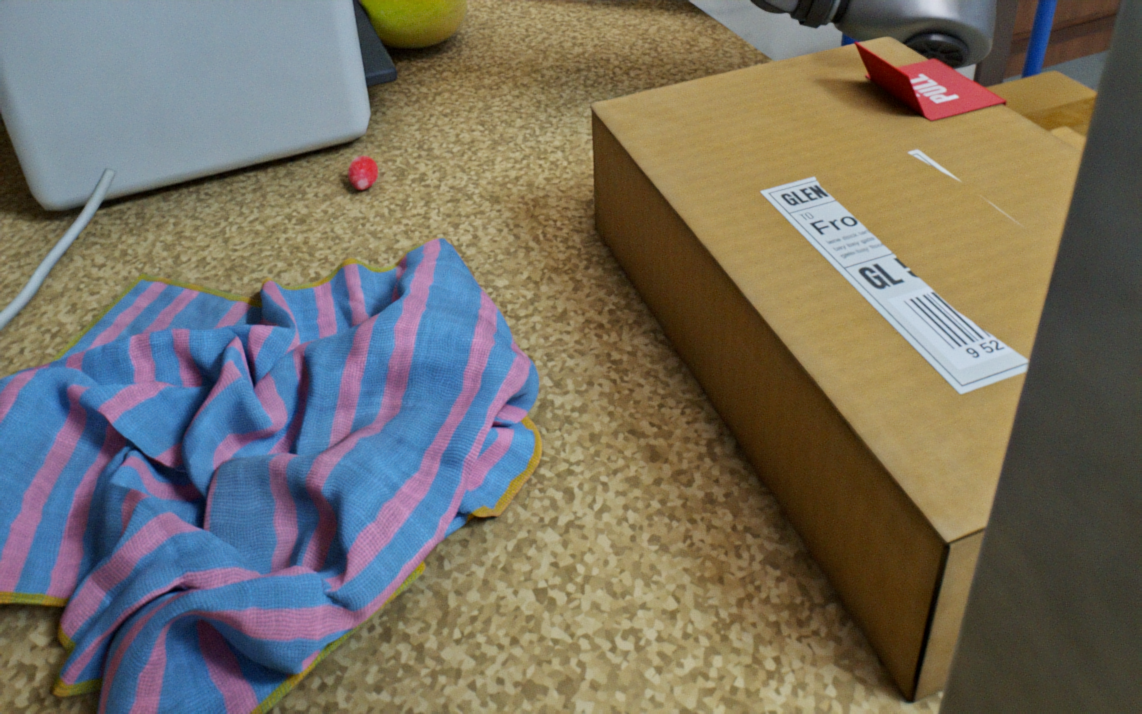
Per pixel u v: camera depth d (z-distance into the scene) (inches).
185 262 18.30
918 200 13.73
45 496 13.40
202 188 20.63
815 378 10.90
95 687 11.04
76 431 14.30
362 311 16.09
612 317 16.11
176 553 11.59
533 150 21.10
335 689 10.89
